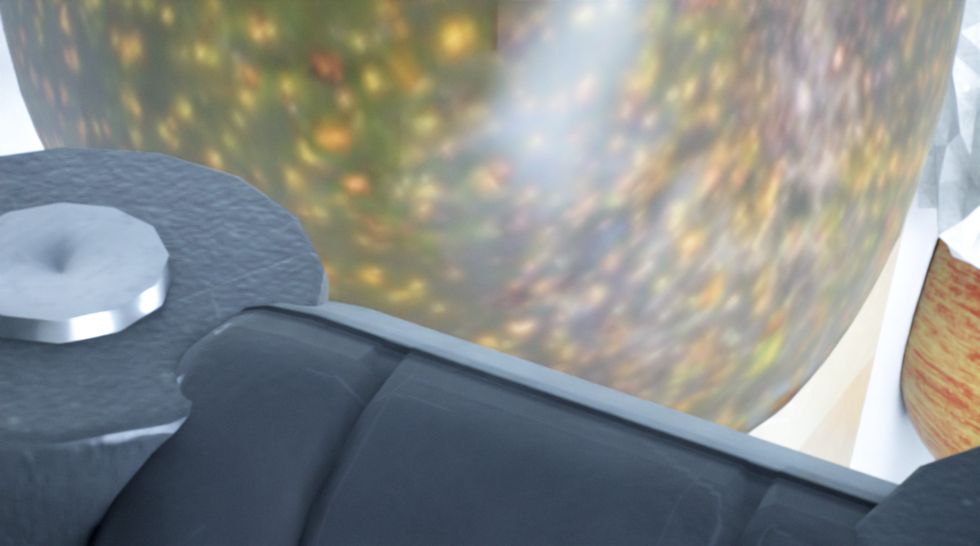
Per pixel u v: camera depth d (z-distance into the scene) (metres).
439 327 0.168
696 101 0.163
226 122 0.164
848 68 0.172
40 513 0.071
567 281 0.166
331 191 0.163
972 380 0.588
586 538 0.067
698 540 0.067
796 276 0.173
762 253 0.170
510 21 0.157
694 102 0.163
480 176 0.161
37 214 0.080
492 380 0.073
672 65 0.161
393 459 0.070
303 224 0.165
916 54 0.178
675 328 0.170
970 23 0.517
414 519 0.068
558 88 0.159
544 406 0.072
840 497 0.068
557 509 0.068
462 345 0.076
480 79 0.158
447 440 0.070
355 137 0.161
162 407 0.072
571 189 0.162
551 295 0.166
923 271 0.596
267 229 0.080
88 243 0.078
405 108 0.159
